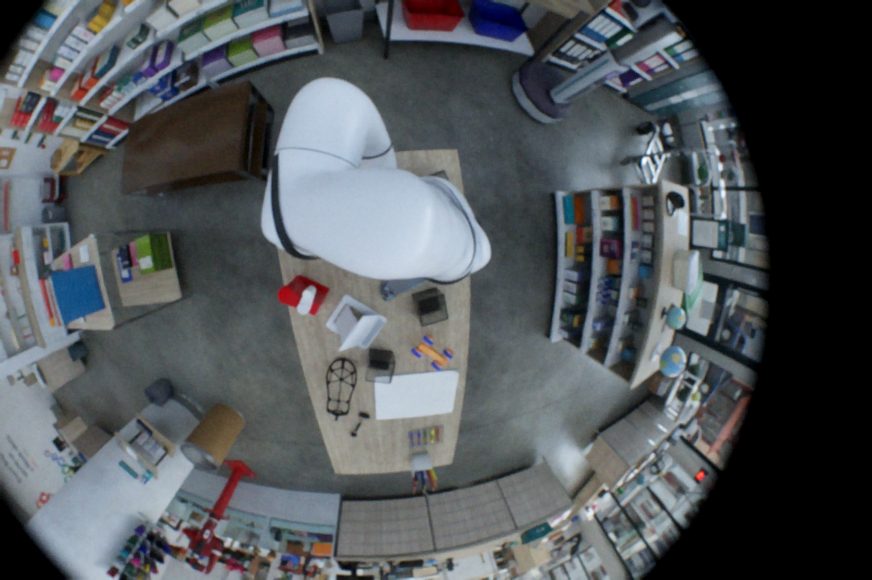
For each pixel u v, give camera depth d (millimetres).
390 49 1239
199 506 1944
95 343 2088
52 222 1447
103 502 562
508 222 1478
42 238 1351
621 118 1077
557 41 788
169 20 527
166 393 1913
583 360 1680
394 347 703
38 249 1338
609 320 1053
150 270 1346
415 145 1414
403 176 124
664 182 453
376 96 1347
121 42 551
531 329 1640
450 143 1391
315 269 665
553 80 957
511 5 755
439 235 135
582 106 1151
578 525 2080
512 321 1635
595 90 1065
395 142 1419
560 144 1286
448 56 1215
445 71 1254
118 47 546
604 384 1741
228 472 2357
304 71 1318
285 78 1336
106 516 490
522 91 1106
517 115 1281
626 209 759
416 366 713
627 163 1117
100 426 2799
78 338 1976
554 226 1447
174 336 1868
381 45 1233
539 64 939
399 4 947
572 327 1436
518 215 1459
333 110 151
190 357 1904
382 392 736
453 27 927
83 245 834
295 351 1790
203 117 1026
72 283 681
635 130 1067
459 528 1498
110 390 2295
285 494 2245
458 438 1930
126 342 1979
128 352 2012
